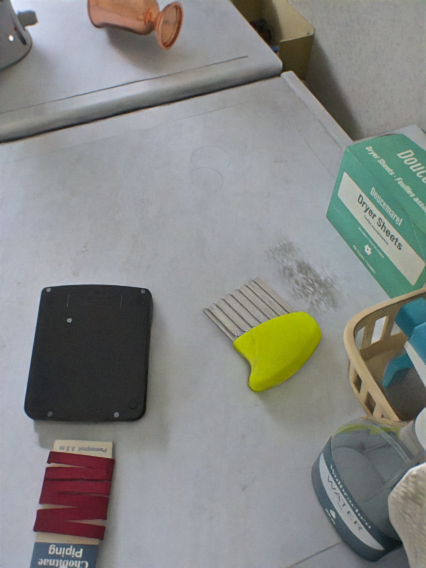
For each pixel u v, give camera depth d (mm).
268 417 539
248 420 537
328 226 682
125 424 533
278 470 510
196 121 794
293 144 768
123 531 478
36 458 513
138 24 852
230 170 737
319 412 543
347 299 620
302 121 799
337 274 640
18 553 466
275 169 739
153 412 540
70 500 484
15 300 613
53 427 530
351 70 934
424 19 749
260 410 543
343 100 983
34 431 527
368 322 534
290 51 1009
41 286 624
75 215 687
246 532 479
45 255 650
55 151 753
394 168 582
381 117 900
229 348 582
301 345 560
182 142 767
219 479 504
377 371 566
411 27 775
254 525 482
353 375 534
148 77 841
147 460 513
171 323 599
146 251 656
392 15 803
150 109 810
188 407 544
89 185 717
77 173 729
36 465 509
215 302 615
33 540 472
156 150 757
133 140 768
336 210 661
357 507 407
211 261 648
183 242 664
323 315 608
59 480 495
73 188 713
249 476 506
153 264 645
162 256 652
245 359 575
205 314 603
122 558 465
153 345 583
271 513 488
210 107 814
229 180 726
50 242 661
